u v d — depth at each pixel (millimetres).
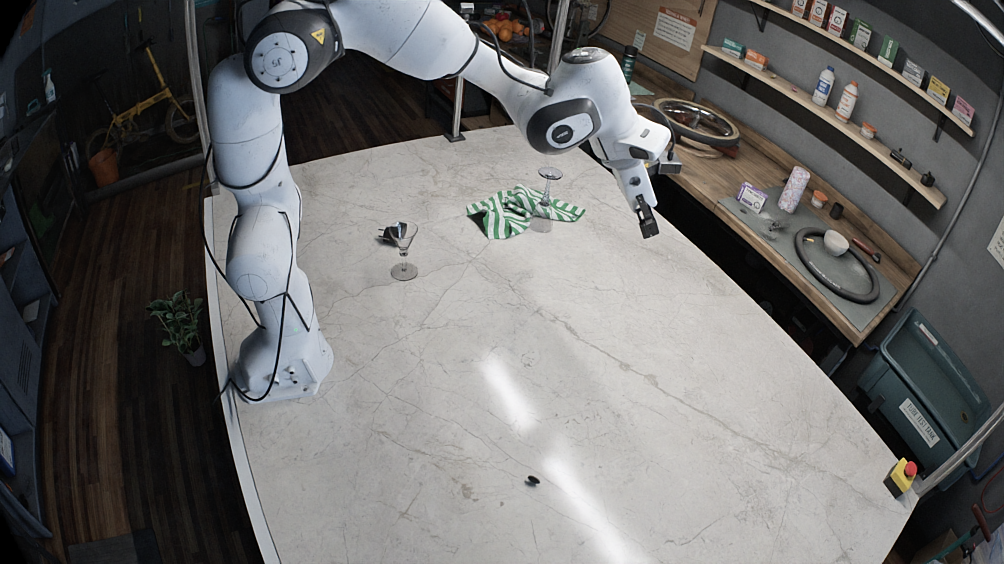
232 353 915
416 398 918
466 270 1201
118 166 2652
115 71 2497
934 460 985
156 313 1452
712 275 1319
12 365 1043
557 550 727
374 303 1082
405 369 964
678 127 1643
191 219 2389
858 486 836
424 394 927
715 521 782
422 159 1571
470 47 616
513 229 1308
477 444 863
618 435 911
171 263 2113
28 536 635
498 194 1457
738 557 725
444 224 1325
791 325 1537
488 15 3053
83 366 1539
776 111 1764
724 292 1272
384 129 3364
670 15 2053
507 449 863
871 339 1612
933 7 903
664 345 1101
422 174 1502
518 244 1301
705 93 2073
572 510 786
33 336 1408
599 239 1365
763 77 1576
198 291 2010
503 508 776
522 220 1361
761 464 880
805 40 1503
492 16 2896
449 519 747
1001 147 858
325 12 450
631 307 1180
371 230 1269
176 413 1534
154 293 1947
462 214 1369
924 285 1336
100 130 2406
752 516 790
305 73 468
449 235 1293
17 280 1435
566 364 1027
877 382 1191
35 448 1100
